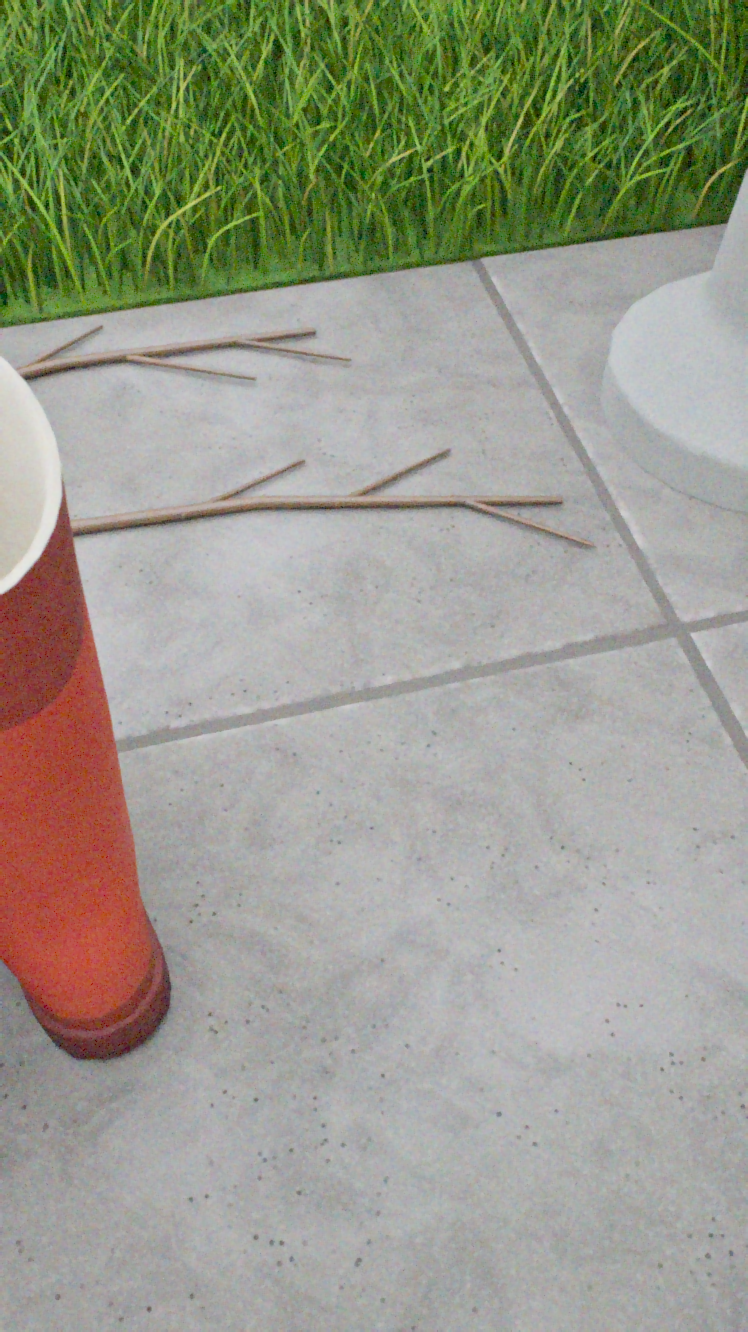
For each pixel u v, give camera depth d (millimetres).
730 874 622
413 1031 566
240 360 900
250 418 856
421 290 961
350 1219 513
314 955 591
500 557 768
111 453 831
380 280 970
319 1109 542
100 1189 520
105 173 960
